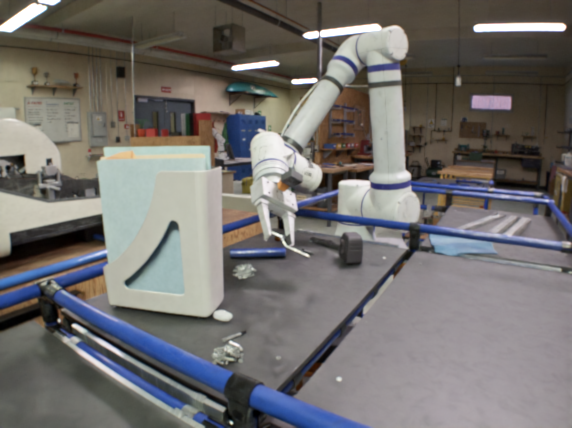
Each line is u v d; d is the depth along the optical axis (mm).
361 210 1442
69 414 427
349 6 5361
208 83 9125
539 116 8698
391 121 1261
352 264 1015
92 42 5653
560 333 612
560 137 8527
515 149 8861
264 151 1007
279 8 5524
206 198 650
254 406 385
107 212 705
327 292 834
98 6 4449
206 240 665
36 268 1176
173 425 427
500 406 444
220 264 735
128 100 7205
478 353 574
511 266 976
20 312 949
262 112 11276
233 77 9915
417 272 950
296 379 561
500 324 664
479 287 843
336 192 1818
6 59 5043
